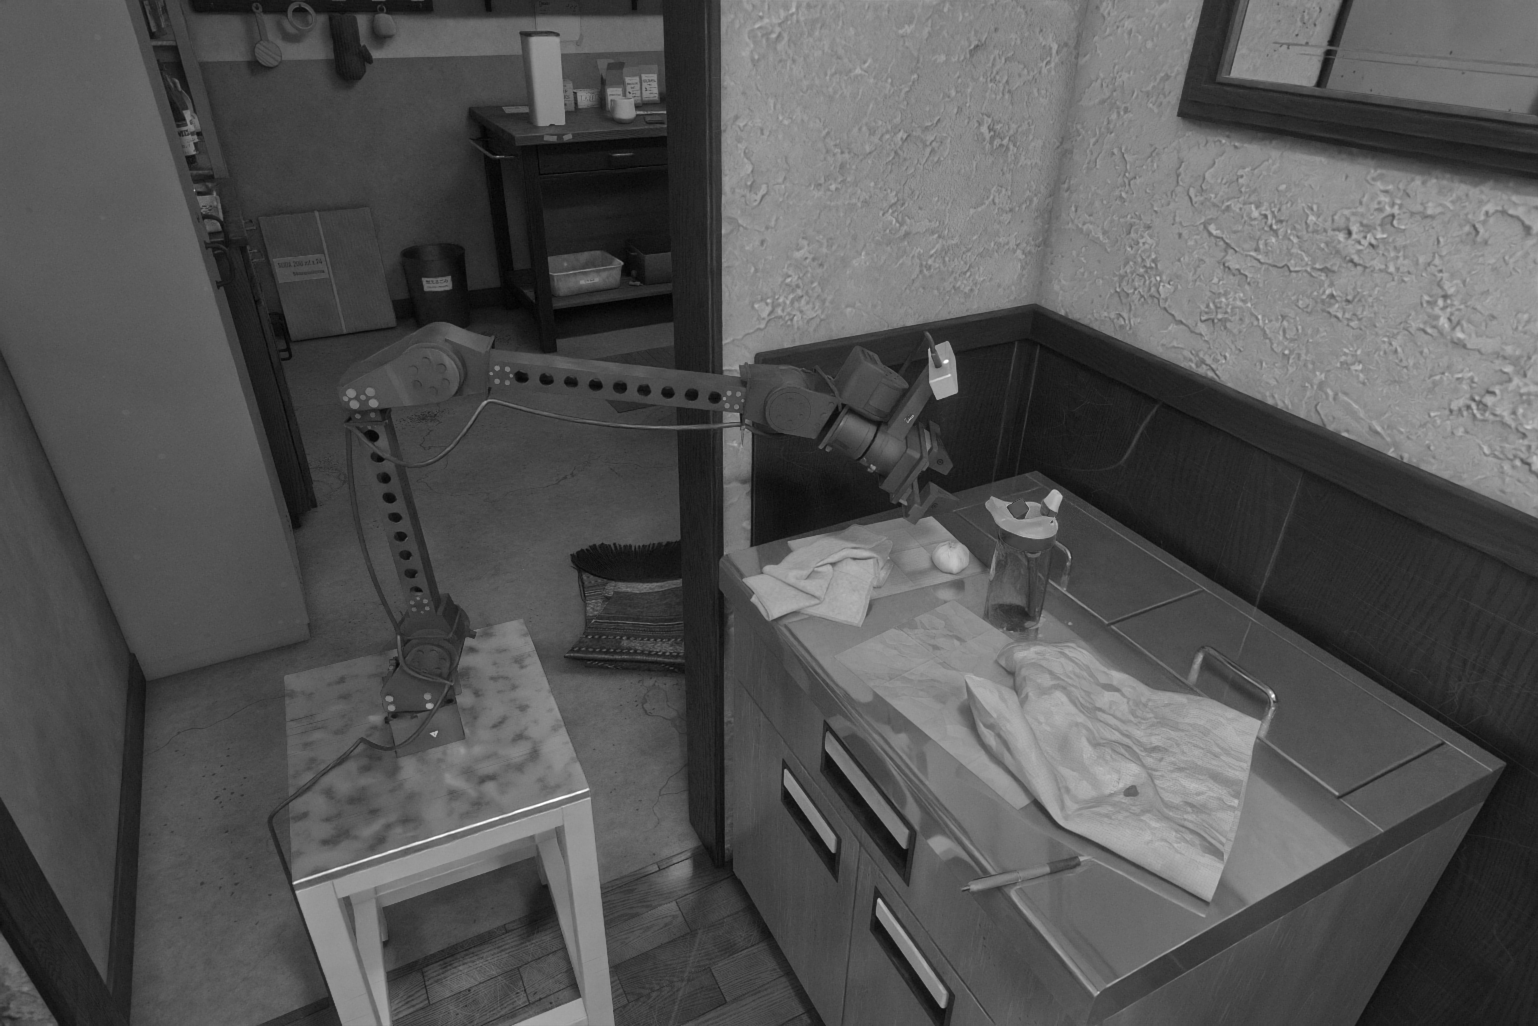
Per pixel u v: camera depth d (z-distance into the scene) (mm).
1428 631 1109
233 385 2085
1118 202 1366
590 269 4227
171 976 1666
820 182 1273
